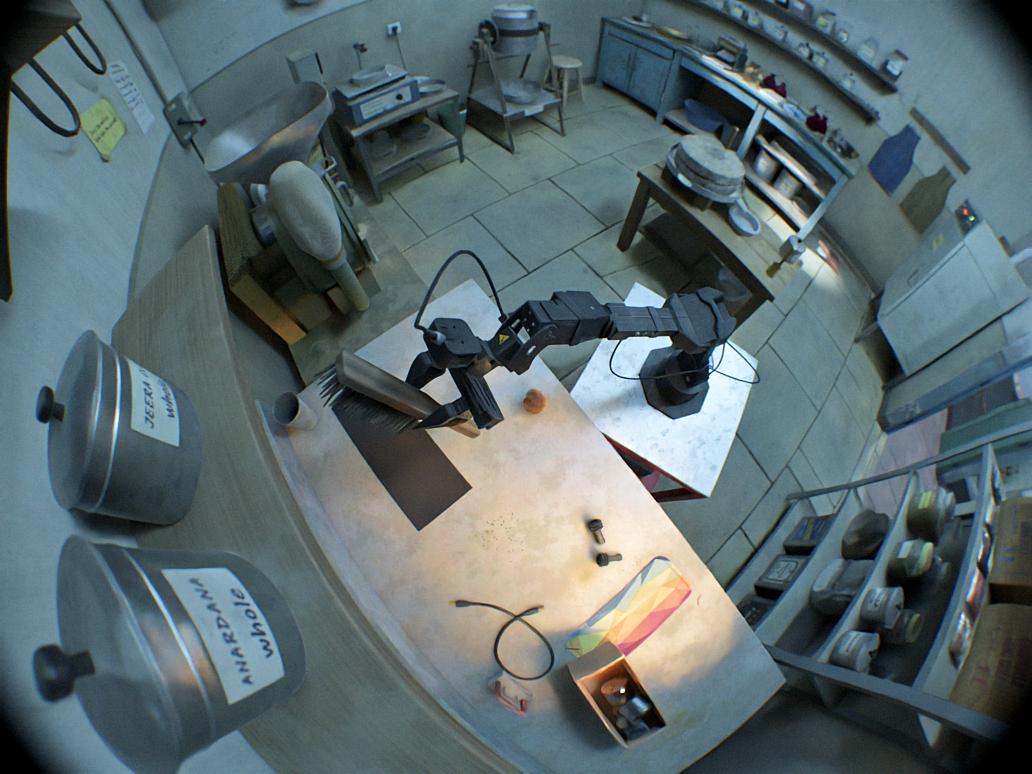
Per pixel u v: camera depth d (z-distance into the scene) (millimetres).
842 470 1477
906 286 1196
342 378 360
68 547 53
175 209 622
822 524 1094
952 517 355
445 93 1713
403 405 433
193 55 693
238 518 207
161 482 169
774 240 1327
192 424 218
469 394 438
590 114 2517
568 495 732
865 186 1505
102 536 138
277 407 697
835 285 1957
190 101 895
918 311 1110
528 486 739
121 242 329
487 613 643
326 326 1097
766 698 494
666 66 1973
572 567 678
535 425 786
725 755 522
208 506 208
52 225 126
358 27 1287
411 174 2193
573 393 933
